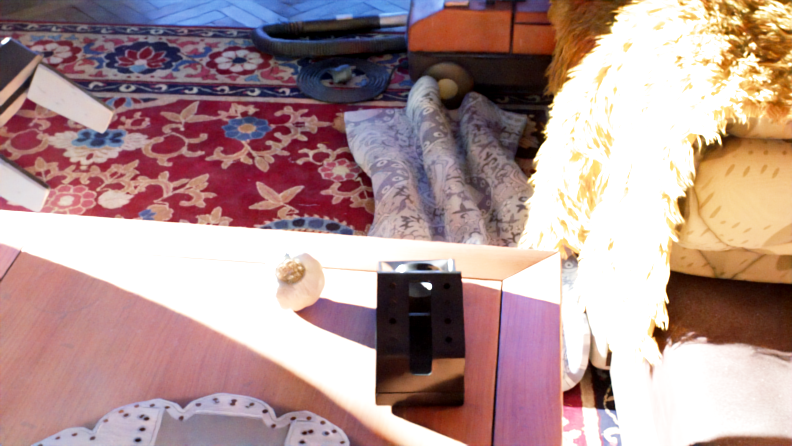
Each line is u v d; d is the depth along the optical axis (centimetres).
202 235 113.3
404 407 93.1
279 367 97.1
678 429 112.8
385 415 92.3
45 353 98.5
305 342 99.8
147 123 234.1
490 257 110.6
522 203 197.1
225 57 259.9
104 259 109.9
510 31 230.7
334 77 248.6
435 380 91.3
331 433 90.2
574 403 165.8
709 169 115.9
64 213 206.2
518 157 223.9
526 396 94.2
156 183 214.9
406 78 252.0
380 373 90.8
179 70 254.2
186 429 90.4
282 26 266.3
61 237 112.9
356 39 259.7
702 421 110.9
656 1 132.1
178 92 245.5
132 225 114.7
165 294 105.4
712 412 111.4
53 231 113.7
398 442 89.8
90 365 97.2
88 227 114.3
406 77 252.4
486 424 91.6
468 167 213.7
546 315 103.1
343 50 258.8
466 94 232.6
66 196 210.9
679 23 120.8
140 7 284.2
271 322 102.1
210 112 238.2
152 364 97.3
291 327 101.5
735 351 118.7
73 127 232.4
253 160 222.2
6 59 77.5
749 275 127.6
